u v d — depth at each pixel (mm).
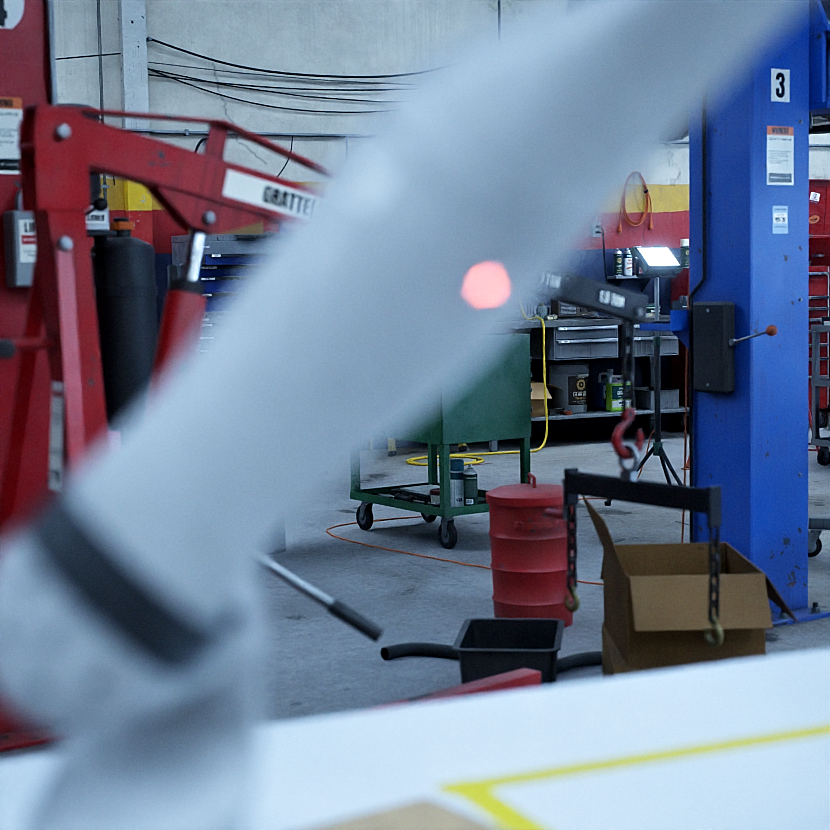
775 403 5621
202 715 685
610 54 543
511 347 7312
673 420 12510
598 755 1550
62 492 620
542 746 1583
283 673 5020
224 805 662
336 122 11171
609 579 4550
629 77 547
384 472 10119
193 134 10753
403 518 8175
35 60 4283
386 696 4722
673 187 12359
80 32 10393
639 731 1628
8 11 4234
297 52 11016
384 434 599
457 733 1634
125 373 4617
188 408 598
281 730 1656
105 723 623
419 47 11392
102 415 2961
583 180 564
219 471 594
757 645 4200
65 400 2828
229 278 10335
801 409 5696
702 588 4158
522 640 4806
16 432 3063
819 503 8431
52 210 2884
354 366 580
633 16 539
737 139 5524
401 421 600
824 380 9910
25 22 4261
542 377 11997
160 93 10640
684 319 5763
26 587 618
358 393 584
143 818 645
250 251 10412
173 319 3045
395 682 4882
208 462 594
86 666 612
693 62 554
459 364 596
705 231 5660
